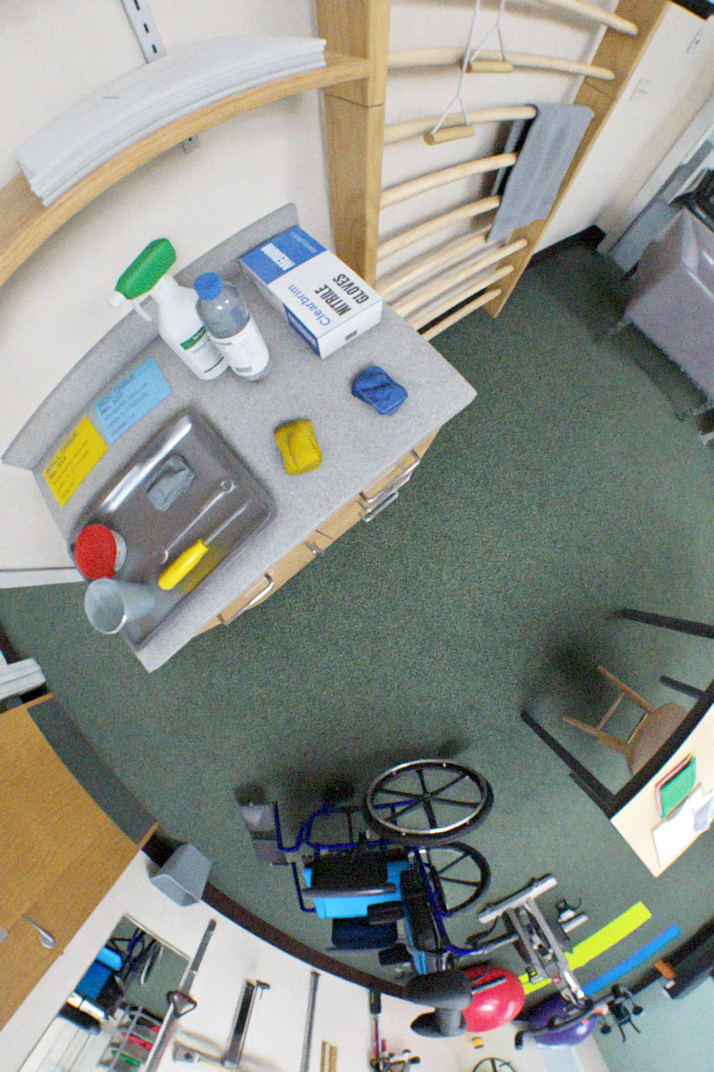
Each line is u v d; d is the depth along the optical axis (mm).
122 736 1395
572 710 1403
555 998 1159
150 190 301
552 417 1458
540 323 1479
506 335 1475
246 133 297
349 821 1153
